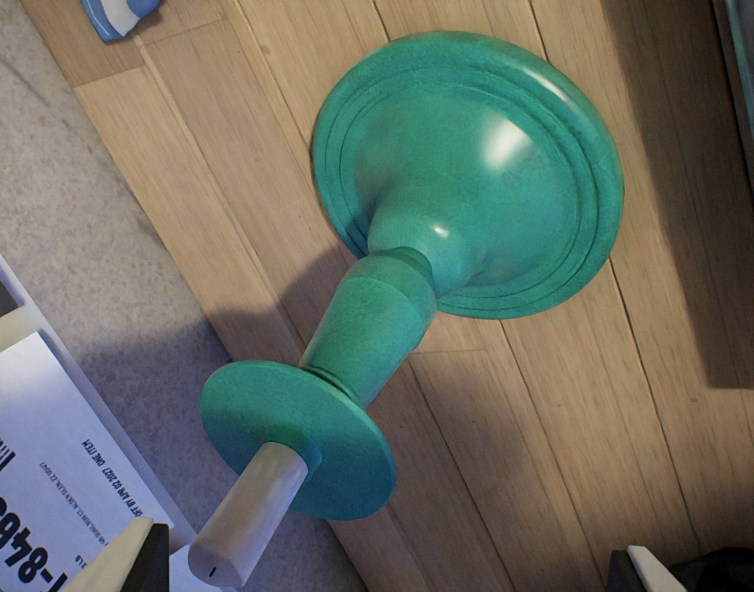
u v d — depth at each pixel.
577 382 0.316
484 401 0.342
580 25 0.237
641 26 0.231
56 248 0.338
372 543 0.436
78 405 0.326
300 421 0.192
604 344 0.300
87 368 0.346
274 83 0.290
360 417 0.183
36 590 0.317
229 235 0.343
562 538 0.373
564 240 0.270
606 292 0.287
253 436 0.203
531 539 0.382
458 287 0.256
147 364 0.372
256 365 0.187
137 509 0.349
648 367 0.299
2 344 0.314
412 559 0.430
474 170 0.253
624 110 0.247
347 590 0.478
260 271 0.349
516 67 0.243
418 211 0.244
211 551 0.174
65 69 0.325
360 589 0.488
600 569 0.375
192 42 0.294
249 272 0.352
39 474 0.322
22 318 0.322
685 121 0.242
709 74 0.231
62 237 0.341
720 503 0.323
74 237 0.346
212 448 0.400
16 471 0.314
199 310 0.400
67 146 0.347
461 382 0.340
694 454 0.314
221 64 0.294
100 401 0.348
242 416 0.200
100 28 0.296
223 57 0.292
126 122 0.329
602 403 0.317
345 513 0.207
